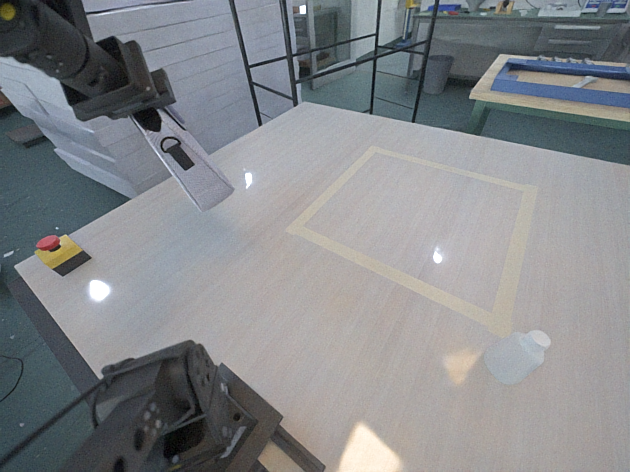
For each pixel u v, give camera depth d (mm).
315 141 1025
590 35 2154
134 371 254
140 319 529
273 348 474
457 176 812
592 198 708
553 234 627
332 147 984
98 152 1594
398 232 659
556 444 362
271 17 2103
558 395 401
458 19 2536
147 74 320
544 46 2341
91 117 326
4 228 1853
